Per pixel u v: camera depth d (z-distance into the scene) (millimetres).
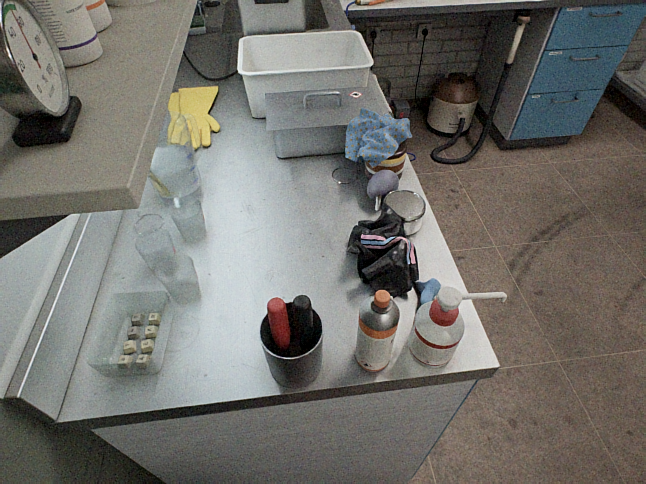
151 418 567
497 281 1800
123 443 635
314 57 1152
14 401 478
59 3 370
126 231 778
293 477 945
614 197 2176
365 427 730
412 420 734
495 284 1789
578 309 1699
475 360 594
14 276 511
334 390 575
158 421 585
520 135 2338
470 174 2319
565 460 1310
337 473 972
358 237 734
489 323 1656
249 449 741
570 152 2457
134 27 482
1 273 489
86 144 316
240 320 643
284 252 739
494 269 1847
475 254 1909
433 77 2690
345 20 1526
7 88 269
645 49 2734
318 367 557
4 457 469
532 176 2303
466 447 1338
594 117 2727
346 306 659
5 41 255
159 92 375
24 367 496
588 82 2133
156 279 699
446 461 1310
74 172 292
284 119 887
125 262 726
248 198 841
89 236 671
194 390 566
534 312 1690
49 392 529
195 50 1349
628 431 1369
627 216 2076
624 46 2006
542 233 1998
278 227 783
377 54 2529
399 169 852
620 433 1365
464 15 1828
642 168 2346
